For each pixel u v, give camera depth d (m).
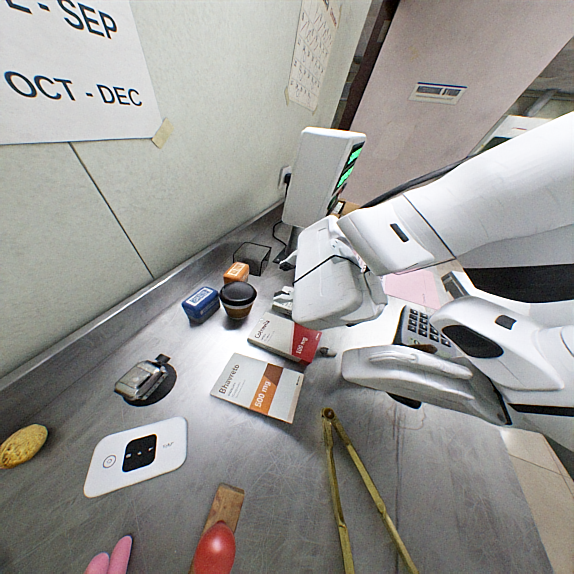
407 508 0.226
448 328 0.149
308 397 0.306
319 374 0.336
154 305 0.371
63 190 0.195
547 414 0.111
